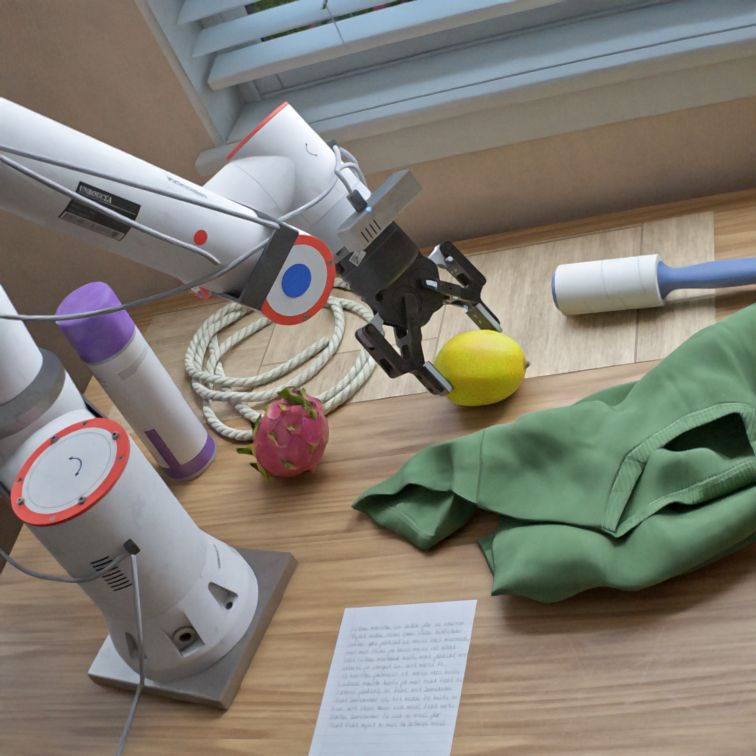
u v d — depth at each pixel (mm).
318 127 1357
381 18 1311
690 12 1236
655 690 903
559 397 1171
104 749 1069
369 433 1239
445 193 1413
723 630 916
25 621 1234
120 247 933
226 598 1088
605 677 929
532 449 1055
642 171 1335
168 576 1027
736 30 1177
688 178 1329
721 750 844
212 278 980
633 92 1250
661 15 1253
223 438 1324
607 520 971
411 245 1152
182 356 1466
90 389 1495
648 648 932
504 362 1154
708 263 1167
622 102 1262
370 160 1383
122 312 1185
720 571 956
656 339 1174
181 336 1498
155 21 1318
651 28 1241
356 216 1086
